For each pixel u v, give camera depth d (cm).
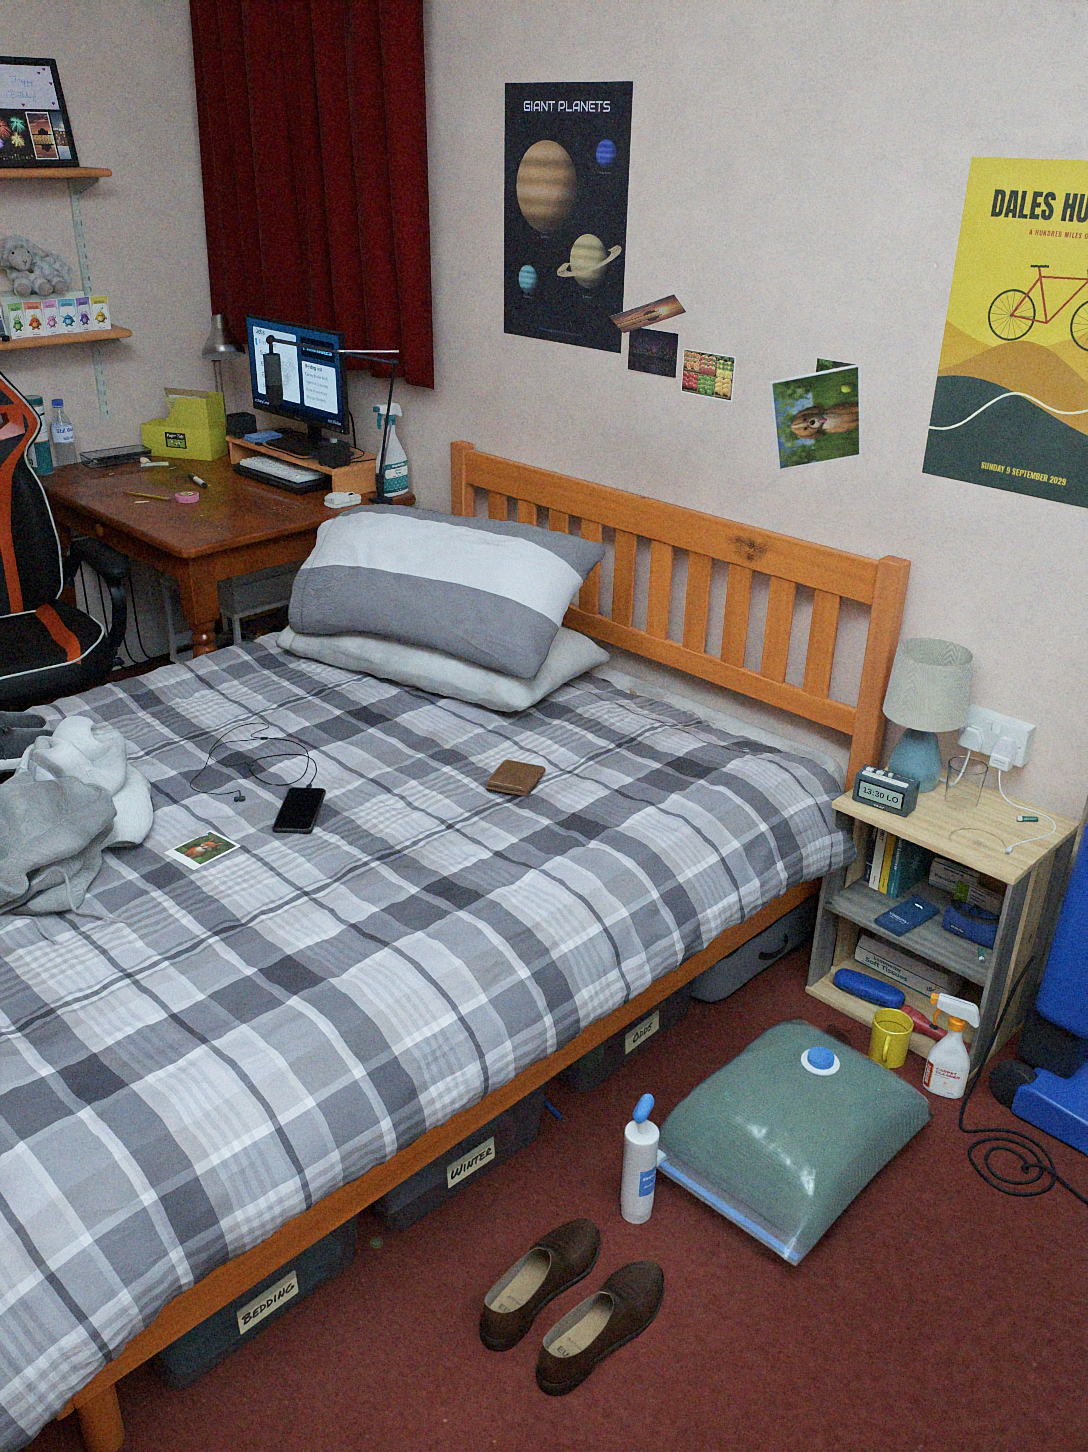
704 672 298.8
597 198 287.3
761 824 239.3
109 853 223.2
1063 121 210.5
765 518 280.9
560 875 215.5
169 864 218.9
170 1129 161.4
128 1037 177.6
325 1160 168.4
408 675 283.6
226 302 401.4
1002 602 245.6
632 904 214.2
